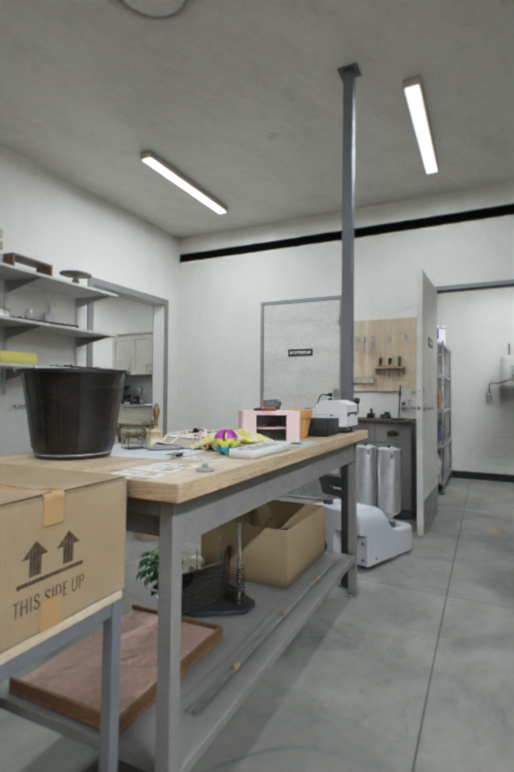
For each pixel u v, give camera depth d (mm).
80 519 952
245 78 2884
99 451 1424
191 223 5290
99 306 9276
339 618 2340
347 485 2733
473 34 2547
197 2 2333
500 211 4266
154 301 5326
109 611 1028
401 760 1454
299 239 5103
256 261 5325
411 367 4540
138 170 4062
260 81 2910
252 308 5332
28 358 3499
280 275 5191
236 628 1783
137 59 2737
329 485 3831
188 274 5725
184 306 5739
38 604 866
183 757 1163
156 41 2600
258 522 2815
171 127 3410
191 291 5700
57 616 903
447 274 4443
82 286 3871
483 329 6287
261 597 2053
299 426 1918
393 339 4620
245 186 4346
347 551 2724
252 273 5343
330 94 3030
